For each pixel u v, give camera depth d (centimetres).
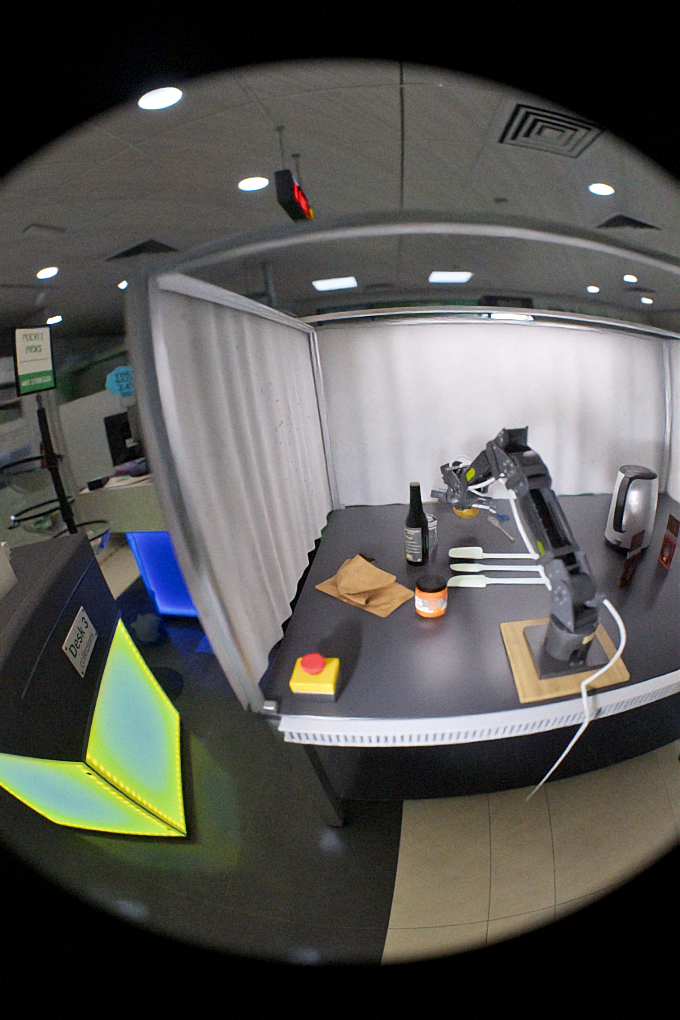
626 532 83.6
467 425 128.3
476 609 77.7
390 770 91.7
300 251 326.4
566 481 130.9
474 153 117.1
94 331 463.5
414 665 64.7
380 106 75.9
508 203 186.9
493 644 66.2
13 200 68.9
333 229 27.6
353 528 126.1
